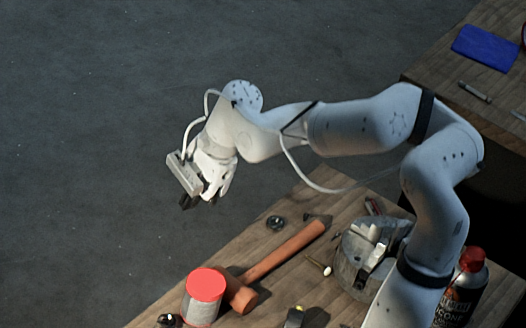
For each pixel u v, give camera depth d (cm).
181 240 330.4
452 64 267.3
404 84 164.3
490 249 282.7
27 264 317.1
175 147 368.5
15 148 361.8
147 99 390.2
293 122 178.7
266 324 201.0
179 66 408.8
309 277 212.4
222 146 188.4
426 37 439.1
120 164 359.0
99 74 400.7
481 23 285.4
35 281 311.5
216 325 200.3
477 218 282.8
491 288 210.9
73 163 357.7
